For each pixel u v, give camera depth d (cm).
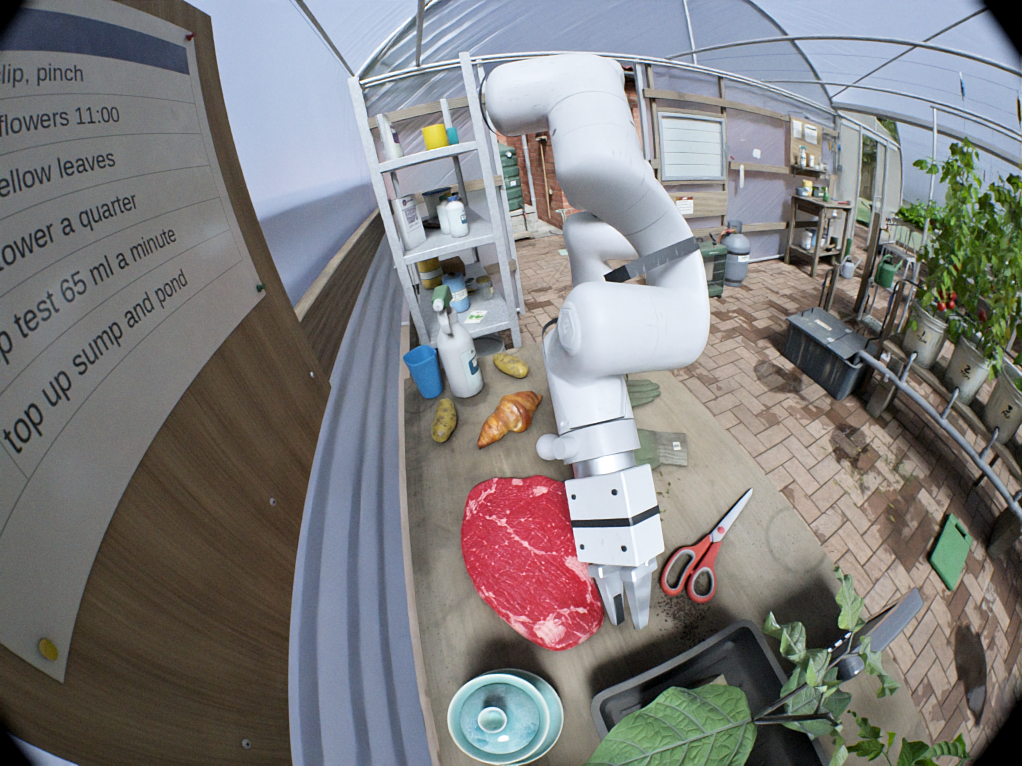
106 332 11.1
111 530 8.8
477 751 19.1
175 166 17.0
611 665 29.1
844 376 136.2
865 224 463.6
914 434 105.3
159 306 16.2
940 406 106.8
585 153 24.3
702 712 12.5
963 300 79.7
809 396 154.6
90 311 9.7
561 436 31.9
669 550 39.0
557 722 23.9
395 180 180.9
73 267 8.1
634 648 30.1
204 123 20.1
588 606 34.3
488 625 35.7
